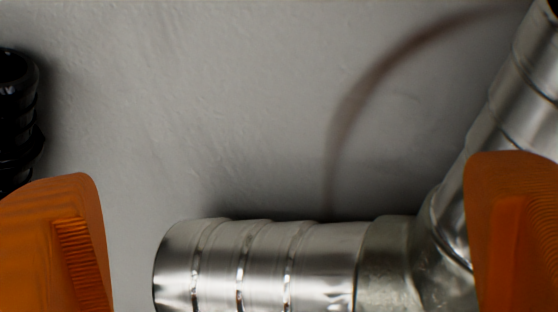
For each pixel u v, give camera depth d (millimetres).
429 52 167
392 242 171
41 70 213
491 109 144
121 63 202
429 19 163
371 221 194
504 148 142
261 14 179
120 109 209
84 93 211
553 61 130
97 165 222
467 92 167
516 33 140
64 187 67
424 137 177
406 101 175
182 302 193
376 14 168
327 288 175
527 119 137
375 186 188
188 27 189
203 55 191
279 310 181
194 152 206
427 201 165
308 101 185
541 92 133
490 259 60
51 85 214
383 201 190
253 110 193
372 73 174
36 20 206
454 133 173
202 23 187
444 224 157
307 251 180
